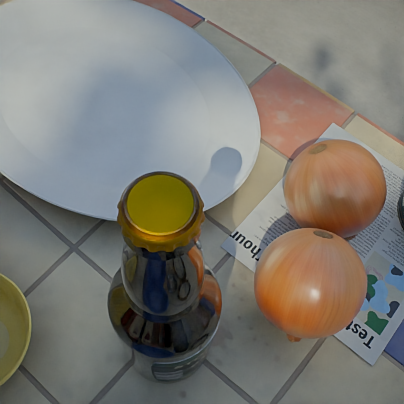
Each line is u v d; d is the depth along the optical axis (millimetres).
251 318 377
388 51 1791
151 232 152
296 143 453
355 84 1701
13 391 344
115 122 448
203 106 459
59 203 387
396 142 460
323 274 304
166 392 349
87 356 358
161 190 159
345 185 339
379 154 452
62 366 354
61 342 362
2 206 411
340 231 358
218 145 434
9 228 402
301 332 321
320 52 1766
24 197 416
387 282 394
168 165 429
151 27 494
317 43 1787
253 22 1823
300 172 360
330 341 371
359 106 1655
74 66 479
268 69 496
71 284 383
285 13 1857
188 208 157
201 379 355
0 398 341
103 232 404
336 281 303
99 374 353
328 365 363
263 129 459
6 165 404
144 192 159
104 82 470
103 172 423
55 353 358
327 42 1793
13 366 336
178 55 483
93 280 385
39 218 409
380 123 1625
